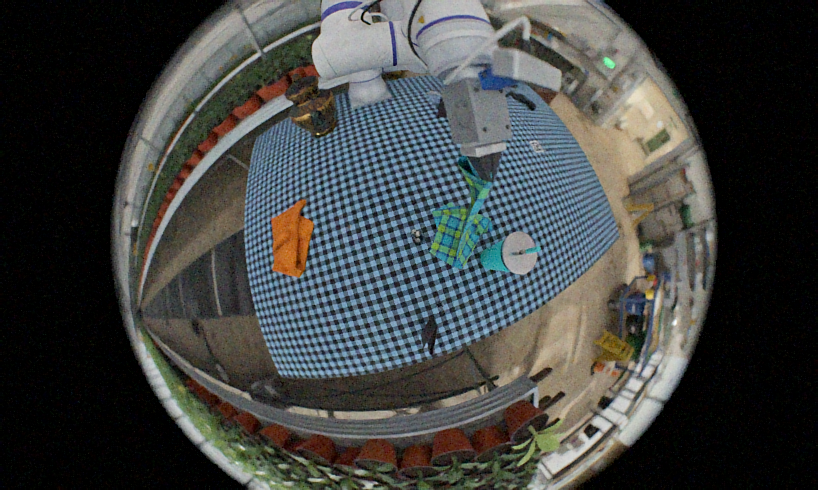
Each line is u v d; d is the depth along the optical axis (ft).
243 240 4.482
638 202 4.730
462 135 0.612
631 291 3.086
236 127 2.547
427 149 1.990
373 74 1.732
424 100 2.205
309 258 1.723
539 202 1.865
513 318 1.593
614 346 2.613
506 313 1.608
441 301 1.645
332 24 0.363
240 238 4.496
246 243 1.750
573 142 2.156
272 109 2.851
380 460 0.885
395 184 1.890
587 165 2.055
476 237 1.697
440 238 1.733
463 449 0.934
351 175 1.919
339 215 1.819
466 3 0.184
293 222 1.749
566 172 1.986
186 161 2.001
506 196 1.872
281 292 1.637
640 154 6.680
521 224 1.804
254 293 1.617
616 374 1.929
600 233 1.789
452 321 1.603
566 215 1.837
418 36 0.358
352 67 0.624
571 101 6.509
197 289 3.935
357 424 1.586
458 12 0.219
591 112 5.944
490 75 0.376
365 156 1.972
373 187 1.884
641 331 1.899
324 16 0.317
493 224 1.802
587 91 5.136
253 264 1.694
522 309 1.611
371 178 1.907
